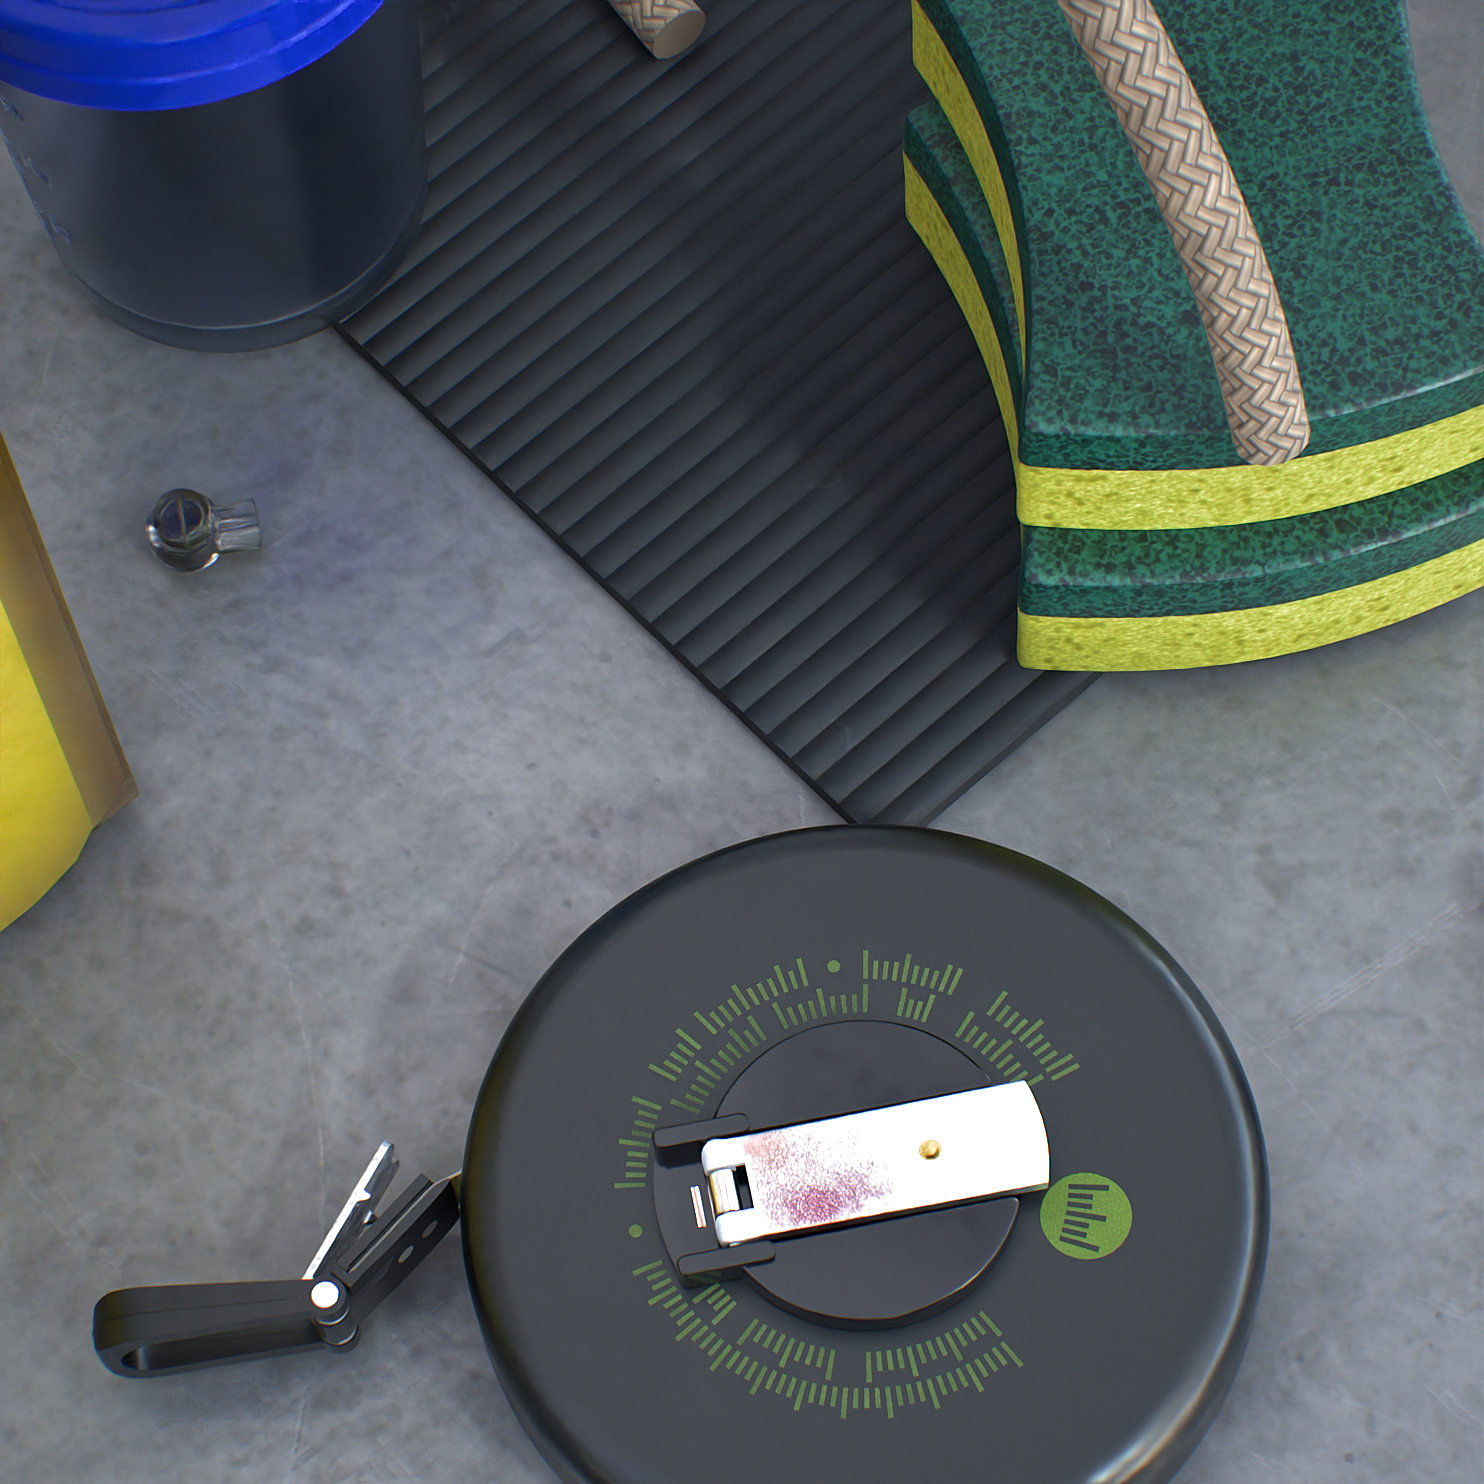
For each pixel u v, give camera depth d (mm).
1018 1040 569
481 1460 573
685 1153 562
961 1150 556
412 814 614
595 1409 550
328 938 606
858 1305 550
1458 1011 596
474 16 667
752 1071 564
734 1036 571
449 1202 574
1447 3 666
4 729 563
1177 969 575
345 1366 580
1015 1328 552
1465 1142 588
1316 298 578
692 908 579
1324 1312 578
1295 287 579
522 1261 559
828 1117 561
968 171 620
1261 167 587
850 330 641
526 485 632
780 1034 571
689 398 637
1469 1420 571
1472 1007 596
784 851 582
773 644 619
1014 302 610
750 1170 556
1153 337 576
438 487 636
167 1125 595
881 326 641
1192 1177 560
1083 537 594
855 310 642
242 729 621
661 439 634
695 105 659
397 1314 582
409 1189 569
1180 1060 567
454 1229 587
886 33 663
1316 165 586
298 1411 577
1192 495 585
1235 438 559
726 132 656
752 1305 555
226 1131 595
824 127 656
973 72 598
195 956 606
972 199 618
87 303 652
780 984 574
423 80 662
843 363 638
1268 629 606
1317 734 614
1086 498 586
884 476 630
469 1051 598
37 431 643
